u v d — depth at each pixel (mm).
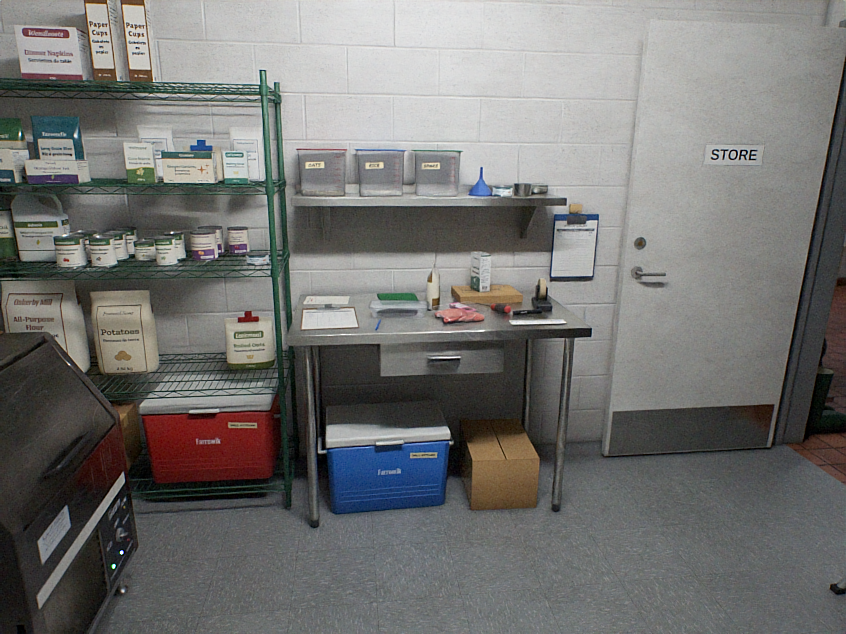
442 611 2065
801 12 2782
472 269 2799
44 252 2389
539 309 2550
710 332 2974
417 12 2575
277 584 2182
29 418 1623
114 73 2242
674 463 3059
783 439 3272
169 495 2727
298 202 2461
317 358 2842
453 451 3153
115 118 2540
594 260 2963
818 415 3385
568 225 2896
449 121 2717
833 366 4471
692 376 3031
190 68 2524
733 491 2814
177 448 2526
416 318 2453
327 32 2552
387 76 2631
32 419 1632
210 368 2896
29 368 1727
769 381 3098
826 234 2961
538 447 3206
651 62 2573
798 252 2913
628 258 2810
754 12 2755
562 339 3091
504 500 2642
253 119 2610
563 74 2724
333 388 3005
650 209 2756
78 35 2202
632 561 2327
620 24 2695
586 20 2671
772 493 2801
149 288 2754
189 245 2724
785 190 2815
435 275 2534
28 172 2172
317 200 2469
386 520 2564
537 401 3172
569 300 3035
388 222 2809
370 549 2378
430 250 2872
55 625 1564
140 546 2379
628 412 3041
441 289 2933
